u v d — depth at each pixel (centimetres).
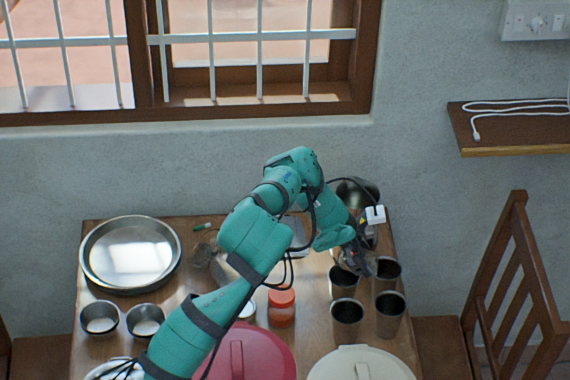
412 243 266.5
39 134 230.4
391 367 202.5
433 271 275.4
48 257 259.4
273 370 203.2
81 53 415.2
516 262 229.1
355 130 236.3
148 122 233.9
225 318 163.1
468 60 224.0
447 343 258.4
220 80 235.1
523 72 227.7
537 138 223.5
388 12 213.1
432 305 286.2
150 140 233.6
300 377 214.5
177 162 239.2
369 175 247.2
